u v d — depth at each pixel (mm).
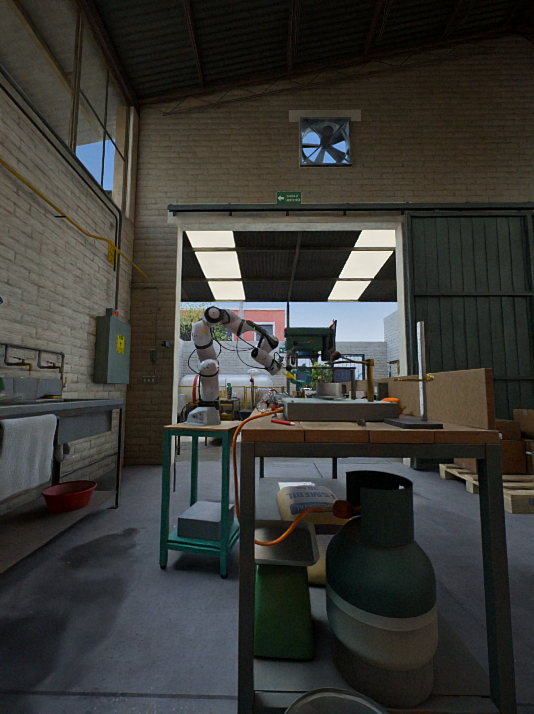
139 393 3896
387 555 819
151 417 3873
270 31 3703
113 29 3380
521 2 3893
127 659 1081
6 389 2042
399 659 753
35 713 900
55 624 1239
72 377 2830
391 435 815
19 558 1503
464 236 3888
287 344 2551
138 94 4104
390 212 4048
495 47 4142
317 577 1221
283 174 4125
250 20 3554
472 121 4146
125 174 3979
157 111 4246
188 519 1669
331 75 4241
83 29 3069
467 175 4075
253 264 6347
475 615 1300
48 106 4028
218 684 991
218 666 1055
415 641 762
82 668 1045
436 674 849
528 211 3853
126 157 4005
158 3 3241
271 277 6920
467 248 3874
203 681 1001
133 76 3877
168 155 4181
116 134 4058
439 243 3886
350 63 4182
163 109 4243
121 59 3672
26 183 2178
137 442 3843
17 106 2112
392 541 825
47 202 2395
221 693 962
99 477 3278
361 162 4118
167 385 3900
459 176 4075
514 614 1307
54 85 3801
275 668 865
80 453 2962
